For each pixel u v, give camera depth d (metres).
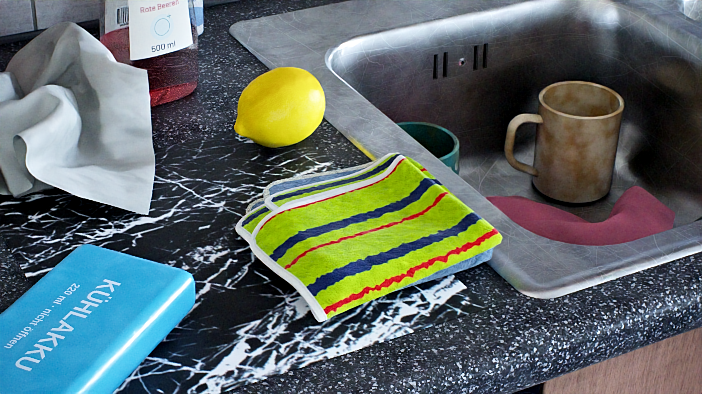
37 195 0.961
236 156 1.017
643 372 0.918
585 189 1.286
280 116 0.993
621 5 1.304
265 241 0.884
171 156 1.015
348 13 1.261
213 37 1.210
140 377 0.784
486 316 0.845
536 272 0.887
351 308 0.848
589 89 1.312
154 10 1.043
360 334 0.824
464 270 0.890
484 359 0.810
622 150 1.350
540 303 0.858
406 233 0.875
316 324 0.832
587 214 1.282
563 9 1.318
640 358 0.909
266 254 0.874
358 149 1.032
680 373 0.940
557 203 1.299
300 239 0.871
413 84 1.268
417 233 0.875
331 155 1.023
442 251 0.856
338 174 0.980
